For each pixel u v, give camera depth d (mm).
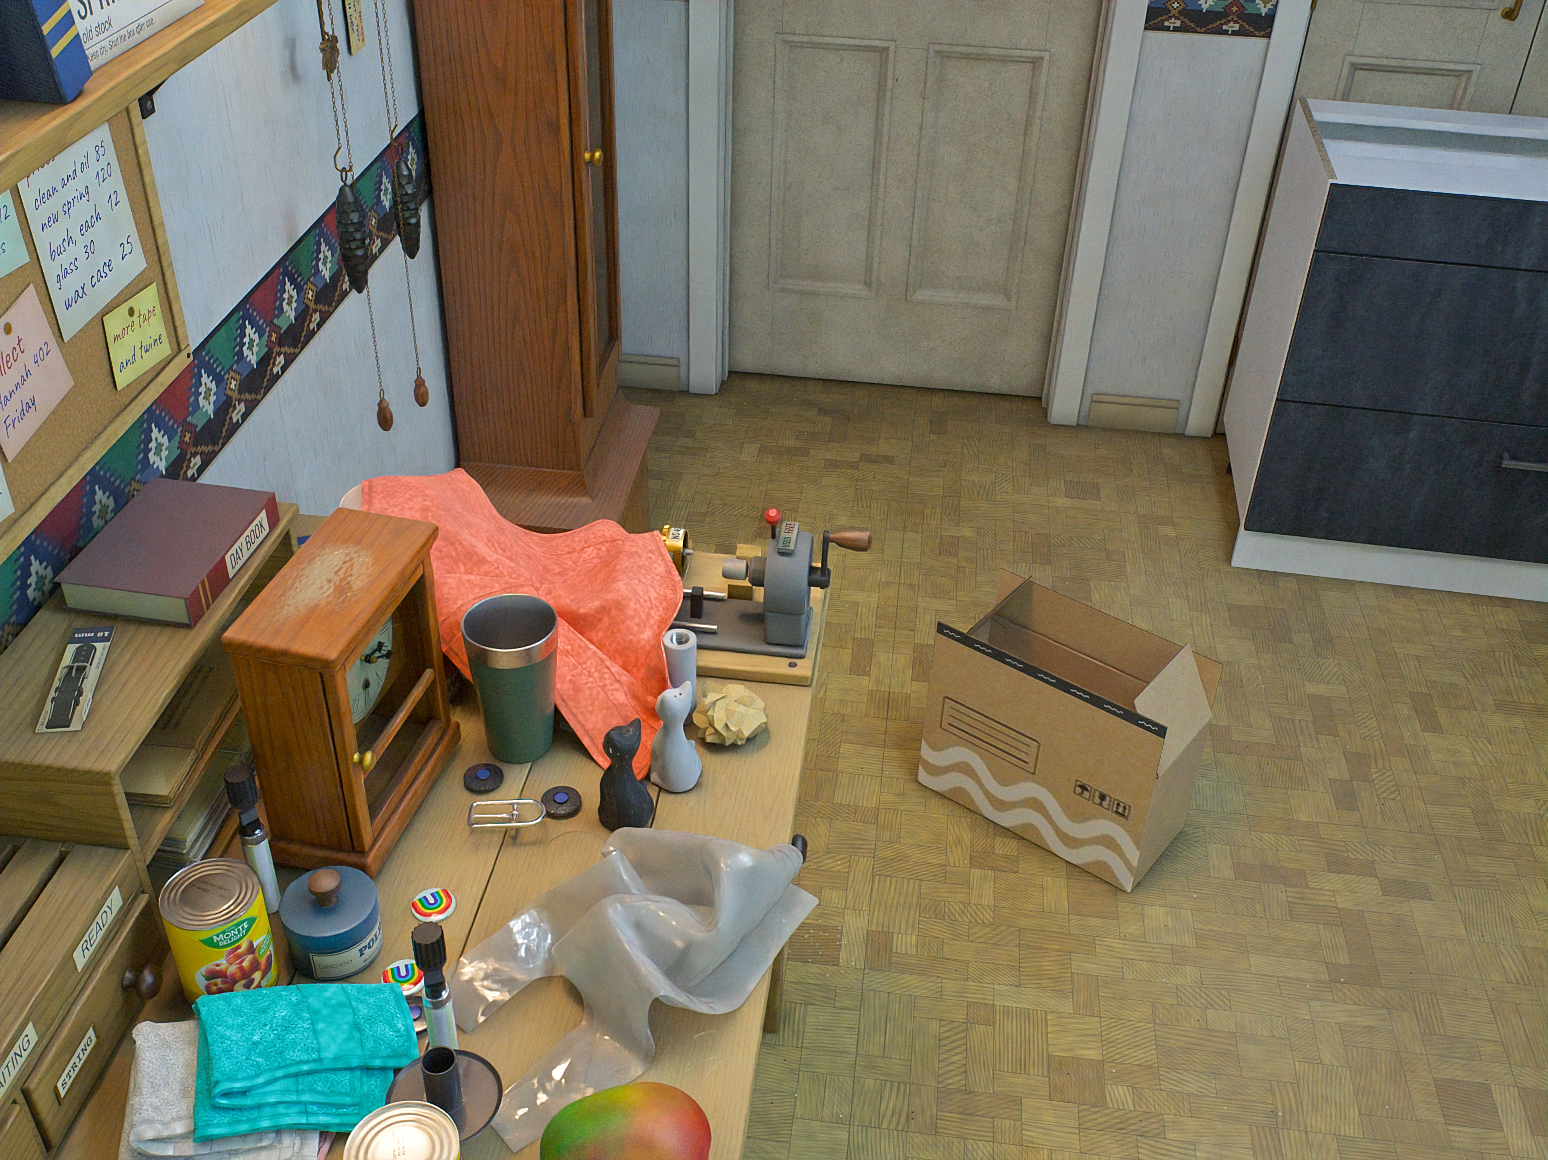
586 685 1502
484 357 2363
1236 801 2560
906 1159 1990
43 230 1250
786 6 3215
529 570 1672
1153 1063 2124
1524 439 2846
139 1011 1229
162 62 1060
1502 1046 2167
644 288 3518
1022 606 2501
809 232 3504
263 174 1677
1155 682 2248
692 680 1505
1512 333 2733
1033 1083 2091
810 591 1630
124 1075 1179
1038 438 3528
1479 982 2260
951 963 2258
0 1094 1041
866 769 2595
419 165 2183
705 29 3148
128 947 1193
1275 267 3028
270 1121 1108
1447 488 2928
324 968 1248
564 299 2289
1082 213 3291
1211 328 3396
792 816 1433
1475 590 3069
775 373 3721
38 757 1150
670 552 1649
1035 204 3399
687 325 3560
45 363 1269
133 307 1404
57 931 1125
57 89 957
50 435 1292
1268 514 3022
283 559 1467
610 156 2387
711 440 3473
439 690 1430
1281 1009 2208
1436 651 2915
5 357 1215
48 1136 1104
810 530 3185
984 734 2420
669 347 3599
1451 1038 2176
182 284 1518
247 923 1192
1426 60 3028
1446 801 2576
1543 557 2981
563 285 2275
